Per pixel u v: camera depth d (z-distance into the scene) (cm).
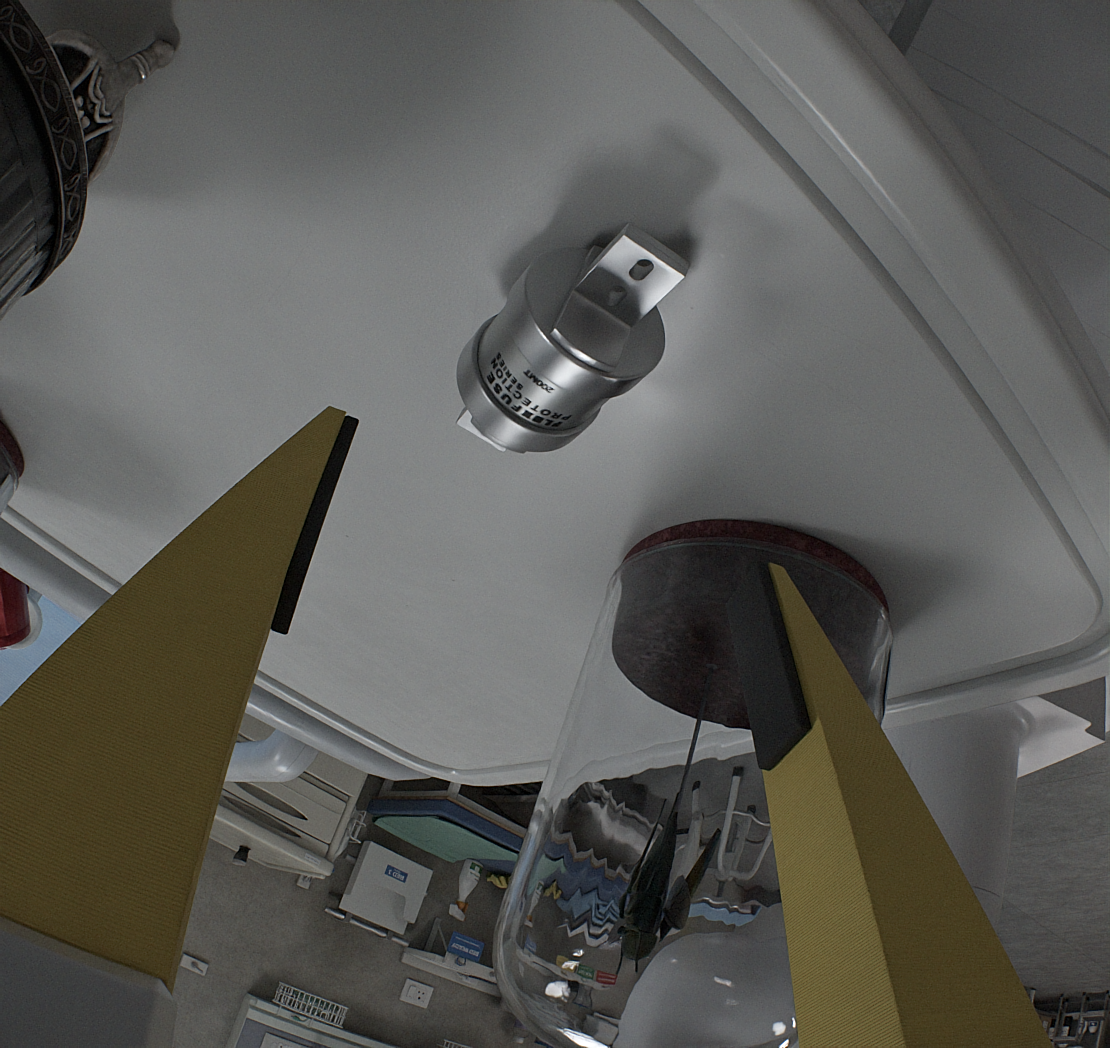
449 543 26.3
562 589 26.5
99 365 24.1
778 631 11.5
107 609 7.0
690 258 15.6
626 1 11.8
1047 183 25.6
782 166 13.4
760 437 18.9
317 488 9.9
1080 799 229.3
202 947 226.7
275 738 88.8
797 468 19.3
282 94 14.7
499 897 304.4
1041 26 21.0
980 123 24.8
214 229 18.2
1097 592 19.5
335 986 251.0
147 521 32.1
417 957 270.8
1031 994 508.1
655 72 12.7
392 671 36.2
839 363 16.5
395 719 41.3
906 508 19.2
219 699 6.8
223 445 25.7
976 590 20.8
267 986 235.7
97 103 12.8
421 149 15.2
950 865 8.9
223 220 17.9
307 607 33.6
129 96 15.4
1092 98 22.2
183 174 17.0
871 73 11.4
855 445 18.2
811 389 17.3
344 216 17.0
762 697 11.3
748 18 11.2
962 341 15.3
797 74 11.8
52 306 22.3
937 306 14.8
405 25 13.0
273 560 8.5
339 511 26.7
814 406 17.6
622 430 20.0
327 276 18.6
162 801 5.8
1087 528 18.0
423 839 278.9
